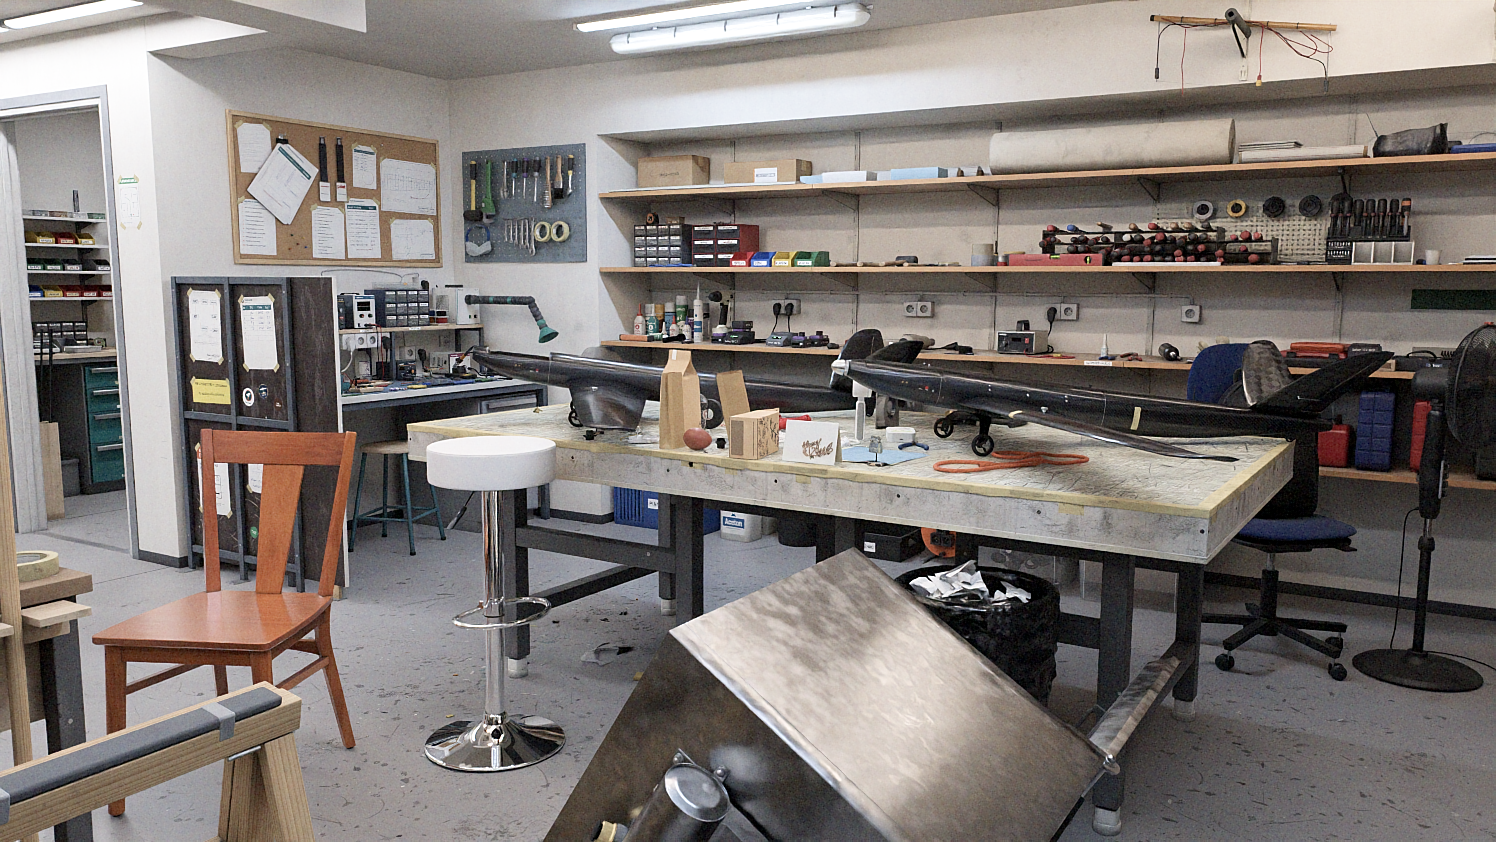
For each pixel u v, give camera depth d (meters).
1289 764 3.067
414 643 4.041
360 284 5.814
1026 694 1.683
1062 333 5.113
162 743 1.330
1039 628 2.408
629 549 3.369
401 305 5.775
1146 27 4.351
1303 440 3.864
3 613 1.605
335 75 5.595
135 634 2.681
